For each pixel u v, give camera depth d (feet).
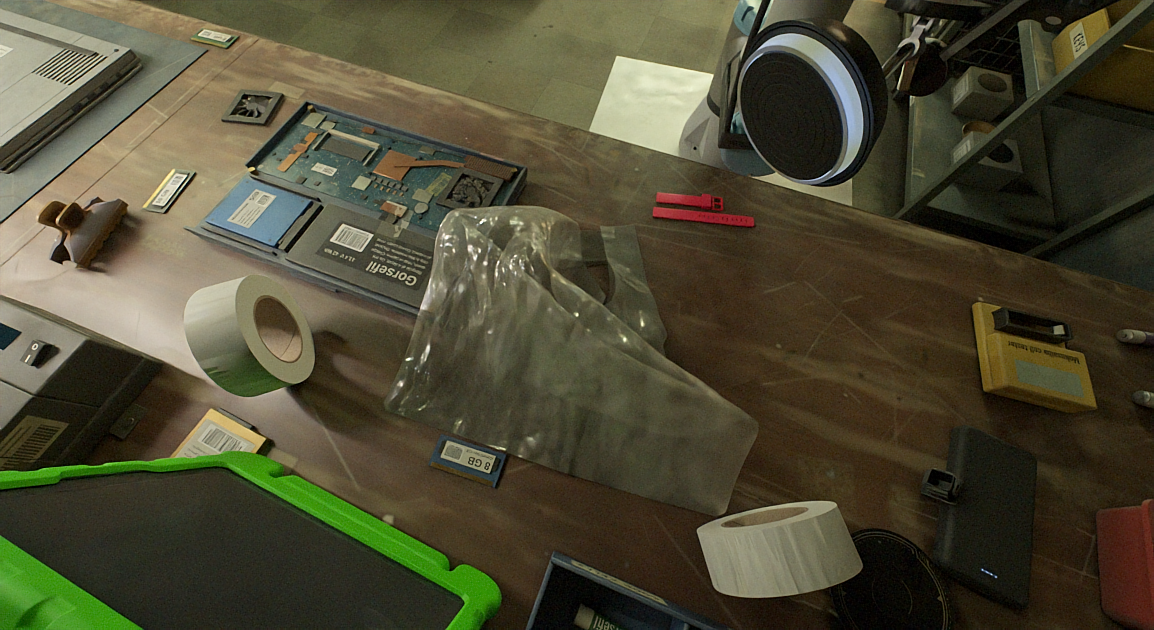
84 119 1.763
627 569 1.108
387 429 1.251
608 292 1.459
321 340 1.367
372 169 1.617
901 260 1.535
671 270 1.501
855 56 0.697
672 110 2.196
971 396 1.322
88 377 1.139
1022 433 1.275
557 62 5.752
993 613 1.079
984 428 1.280
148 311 1.401
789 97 0.830
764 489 1.196
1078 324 1.435
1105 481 1.220
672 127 2.143
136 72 1.885
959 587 1.102
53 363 1.078
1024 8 0.752
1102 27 2.888
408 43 5.875
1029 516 1.130
